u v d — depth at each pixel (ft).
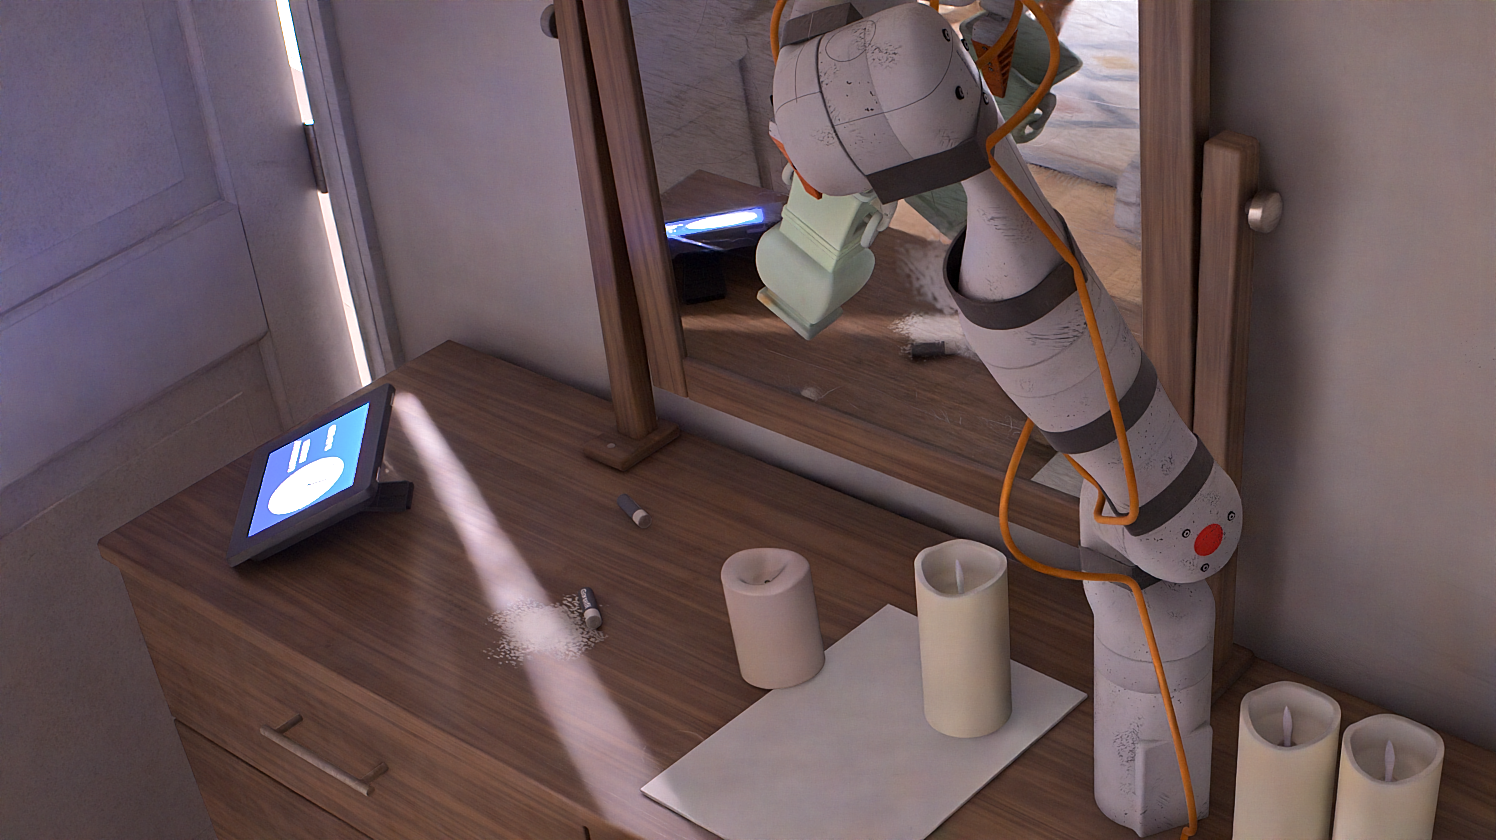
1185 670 4.896
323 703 5.867
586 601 5.854
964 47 3.607
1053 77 3.730
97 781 7.206
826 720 5.508
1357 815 4.749
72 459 6.673
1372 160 4.768
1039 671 5.721
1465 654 5.464
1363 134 4.742
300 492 6.110
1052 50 3.769
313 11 6.622
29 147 6.054
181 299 6.829
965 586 5.345
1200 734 5.055
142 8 6.250
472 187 6.750
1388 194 4.797
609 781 5.308
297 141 7.048
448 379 6.960
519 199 6.642
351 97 6.858
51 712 6.909
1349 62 4.652
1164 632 4.808
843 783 5.307
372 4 6.511
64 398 6.517
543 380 6.958
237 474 6.462
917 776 5.336
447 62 6.459
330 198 7.209
